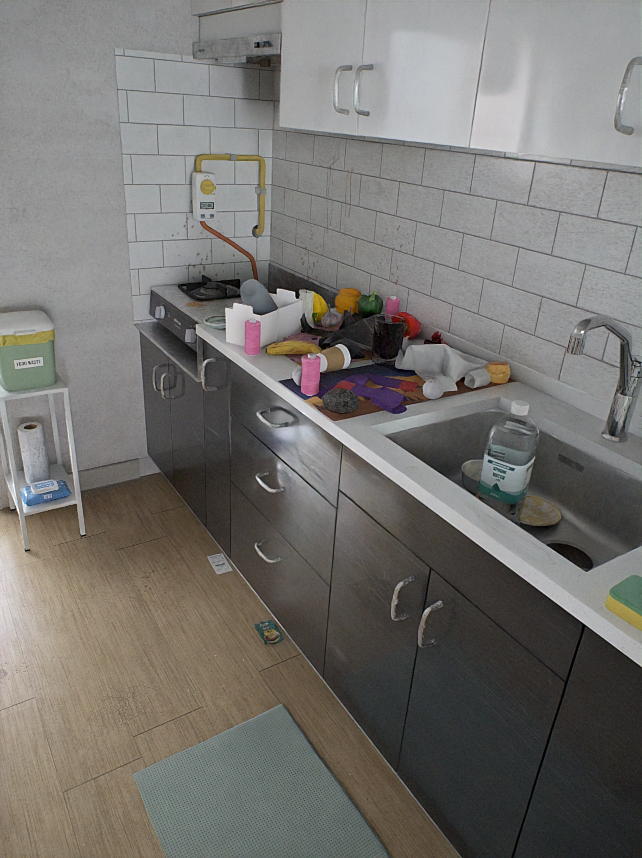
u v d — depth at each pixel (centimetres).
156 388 238.8
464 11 123.5
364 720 158.9
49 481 236.2
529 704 108.5
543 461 152.8
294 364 171.9
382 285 212.0
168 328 236.5
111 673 185.3
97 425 262.6
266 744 167.2
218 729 170.8
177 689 181.6
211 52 212.6
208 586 221.1
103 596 213.6
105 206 230.8
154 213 240.0
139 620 204.8
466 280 180.0
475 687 119.8
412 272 198.3
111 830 145.6
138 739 166.7
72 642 194.9
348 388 157.3
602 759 97.4
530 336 165.0
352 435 136.1
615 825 97.7
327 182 227.0
